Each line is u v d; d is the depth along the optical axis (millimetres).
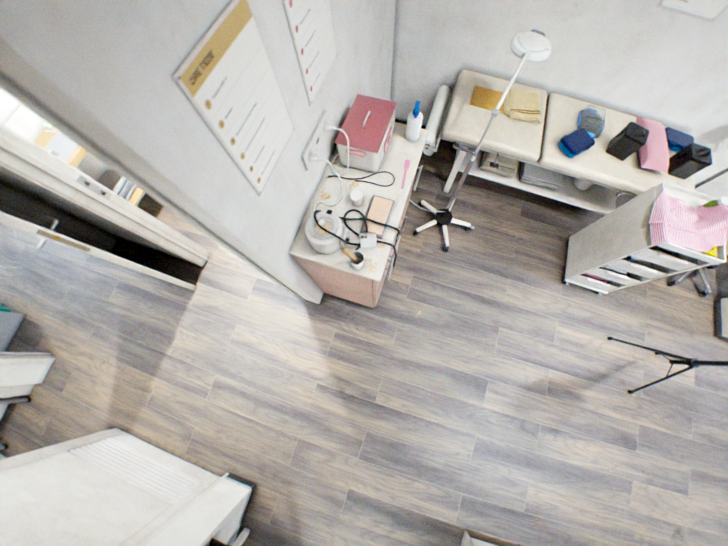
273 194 945
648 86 1527
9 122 1355
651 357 1906
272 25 657
